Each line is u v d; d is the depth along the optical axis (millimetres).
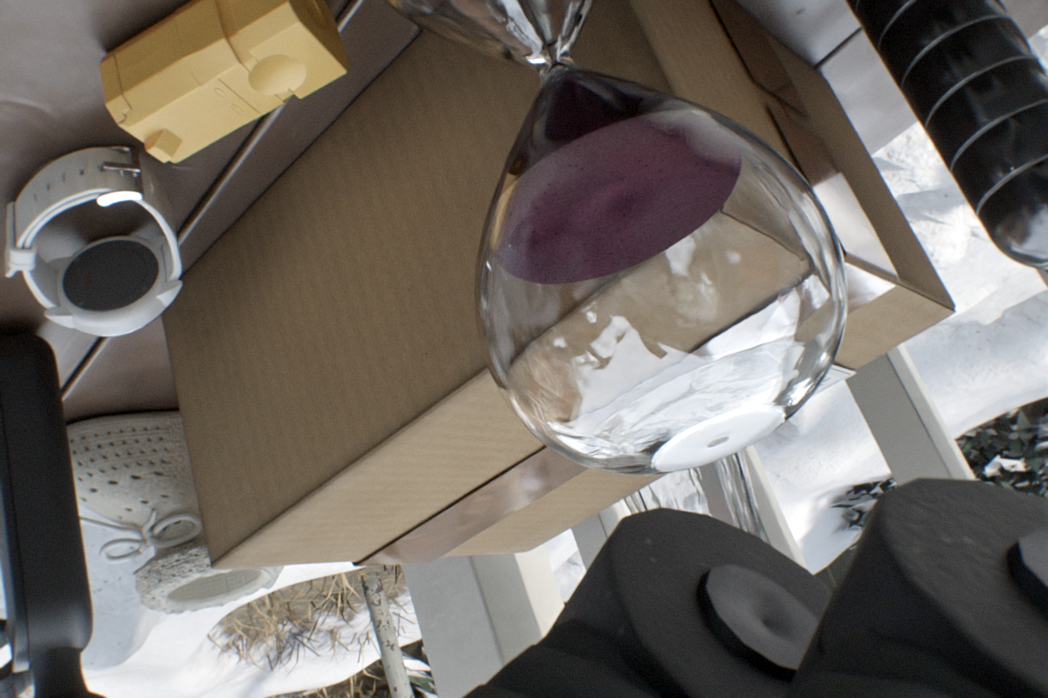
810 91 426
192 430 424
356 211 370
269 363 394
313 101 375
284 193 401
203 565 506
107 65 315
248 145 386
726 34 367
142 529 534
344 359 365
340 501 379
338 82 370
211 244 432
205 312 428
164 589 509
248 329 406
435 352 335
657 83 290
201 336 428
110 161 355
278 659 3146
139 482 522
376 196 364
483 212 328
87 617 389
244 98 317
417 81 357
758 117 339
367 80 374
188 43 305
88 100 339
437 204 343
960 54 333
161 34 310
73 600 385
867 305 379
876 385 599
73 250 406
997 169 322
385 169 362
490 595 796
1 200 368
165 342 490
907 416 584
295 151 396
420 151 351
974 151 328
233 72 305
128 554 531
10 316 431
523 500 453
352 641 3244
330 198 381
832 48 453
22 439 407
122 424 531
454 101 343
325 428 367
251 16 298
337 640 3194
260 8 298
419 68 357
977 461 4363
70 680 381
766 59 386
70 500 405
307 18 305
